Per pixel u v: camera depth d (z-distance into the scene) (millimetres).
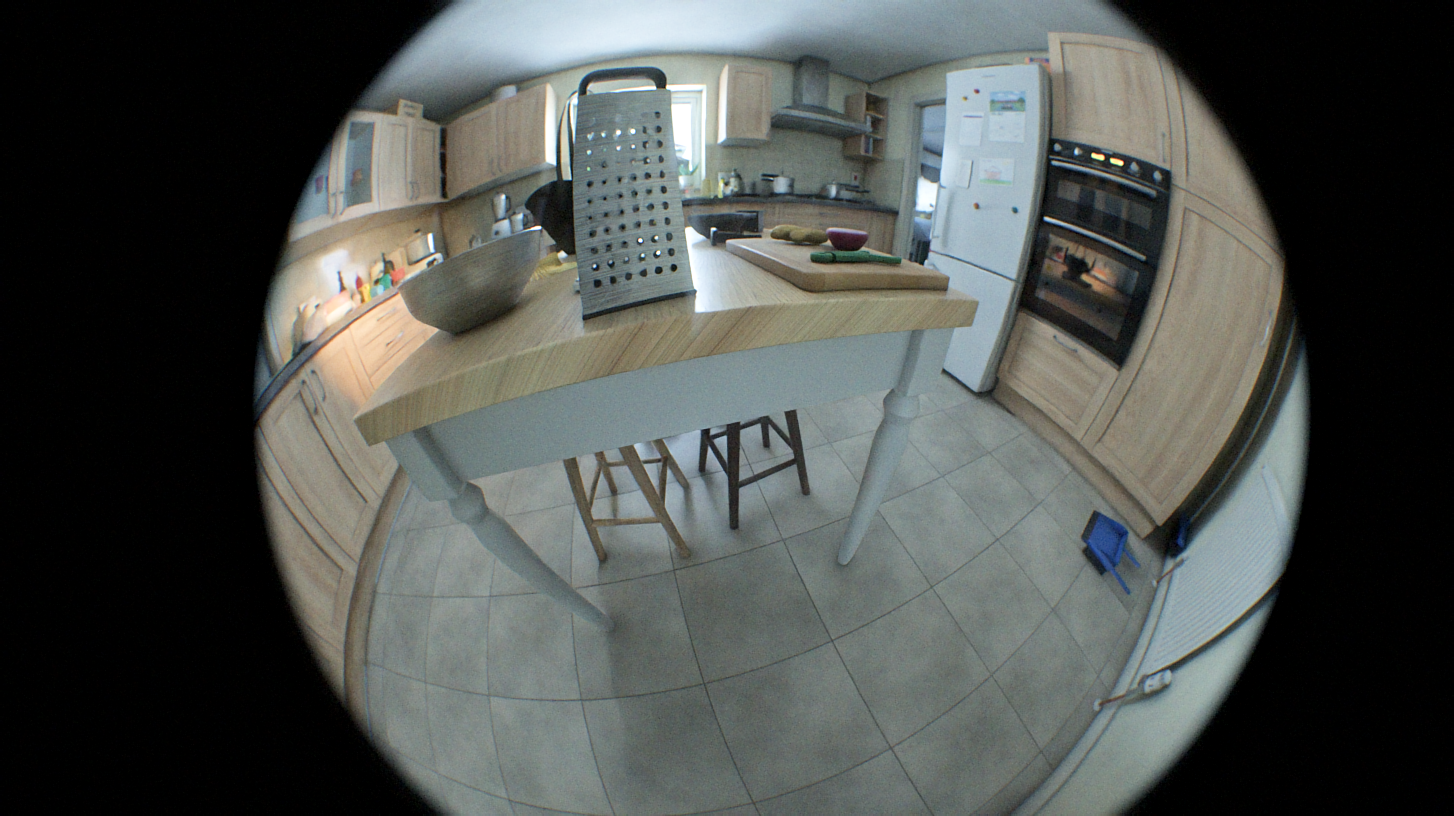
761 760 382
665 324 223
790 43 1277
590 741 343
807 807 279
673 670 545
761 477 862
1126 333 682
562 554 748
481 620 493
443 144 790
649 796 263
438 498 215
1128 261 578
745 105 1656
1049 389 1134
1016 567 741
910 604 697
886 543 859
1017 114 664
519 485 928
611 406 285
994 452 1177
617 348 218
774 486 1034
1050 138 633
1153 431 628
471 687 313
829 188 2432
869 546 852
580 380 219
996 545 818
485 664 393
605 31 714
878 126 2114
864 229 2447
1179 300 414
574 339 199
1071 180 660
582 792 215
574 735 342
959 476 1071
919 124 1782
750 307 243
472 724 221
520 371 190
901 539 867
